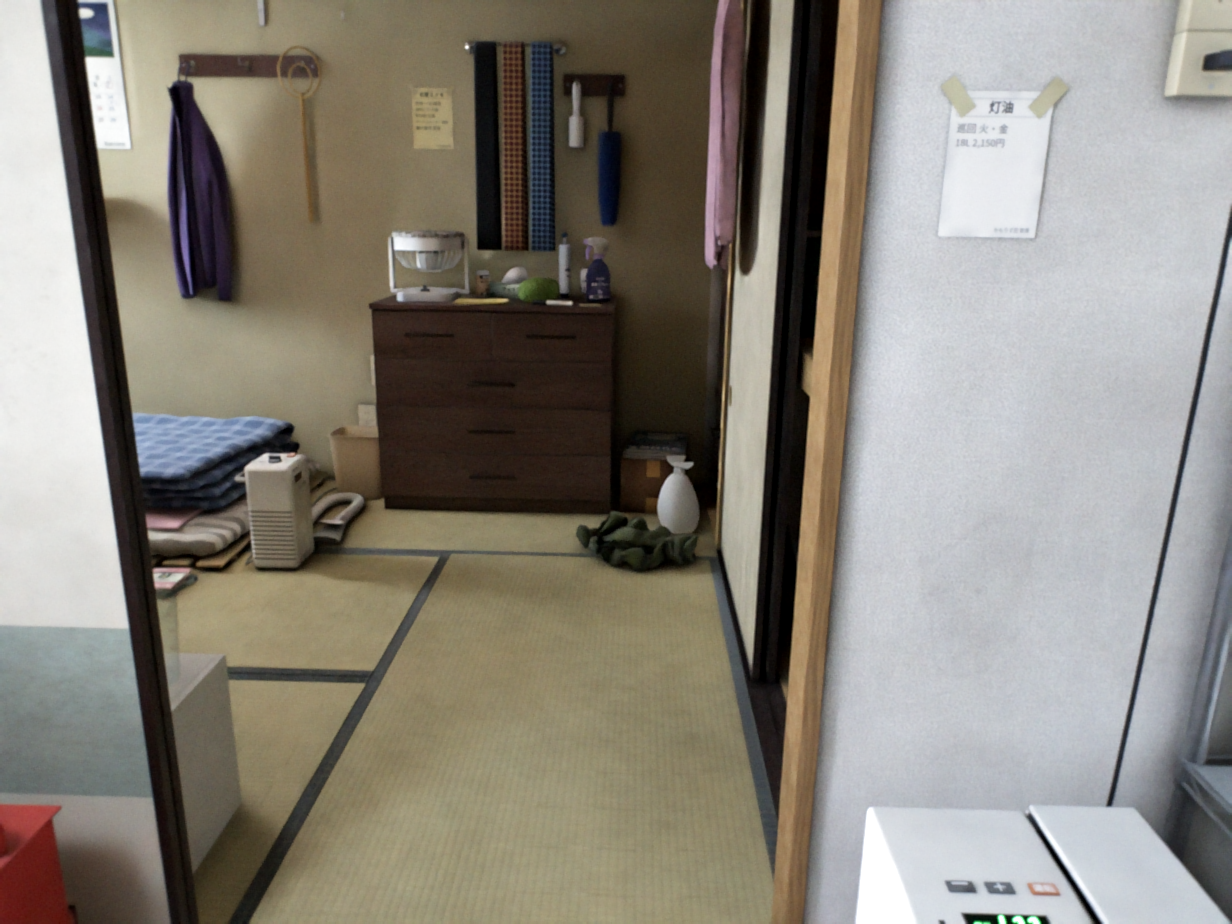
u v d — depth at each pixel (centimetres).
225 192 338.4
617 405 360.2
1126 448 105.1
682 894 148.0
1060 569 109.3
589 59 326.2
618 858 156.0
